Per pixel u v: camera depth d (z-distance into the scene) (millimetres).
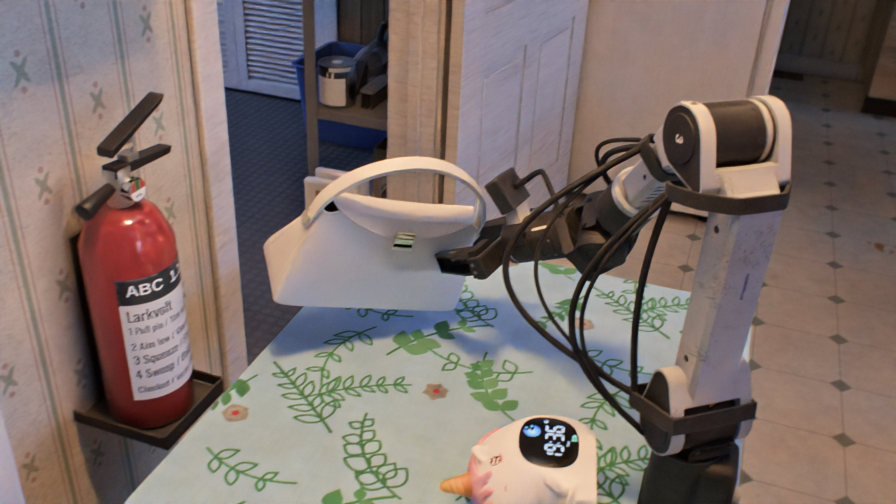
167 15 1111
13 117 907
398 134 2240
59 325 1039
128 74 1063
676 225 3088
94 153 1035
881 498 1967
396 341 1169
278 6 3816
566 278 1330
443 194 2347
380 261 1076
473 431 1020
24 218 951
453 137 2190
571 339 852
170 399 1086
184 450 972
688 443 844
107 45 1018
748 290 776
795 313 2622
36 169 953
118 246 969
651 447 869
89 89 1005
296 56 3896
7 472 863
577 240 990
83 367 1096
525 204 1056
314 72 2479
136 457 1248
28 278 975
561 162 2995
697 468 860
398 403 1058
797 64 4698
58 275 1020
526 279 1322
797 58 4686
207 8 1167
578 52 2843
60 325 1040
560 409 1062
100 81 1019
